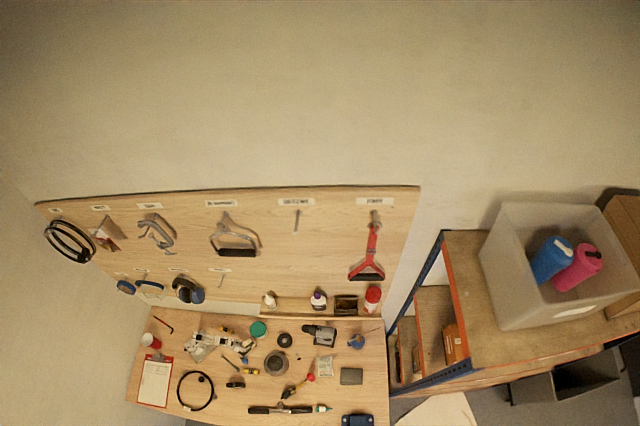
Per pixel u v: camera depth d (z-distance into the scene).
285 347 1.429
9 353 0.598
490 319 0.635
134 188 0.726
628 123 0.445
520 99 0.469
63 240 0.973
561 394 1.435
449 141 0.577
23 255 0.742
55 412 0.737
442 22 0.375
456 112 0.516
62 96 0.457
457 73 0.448
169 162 0.648
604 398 1.564
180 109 0.526
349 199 0.700
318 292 1.080
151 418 1.429
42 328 0.795
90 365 1.039
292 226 0.799
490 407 1.789
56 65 0.392
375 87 0.489
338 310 1.127
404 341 1.397
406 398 1.939
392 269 0.990
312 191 0.684
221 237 0.860
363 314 1.157
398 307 1.395
